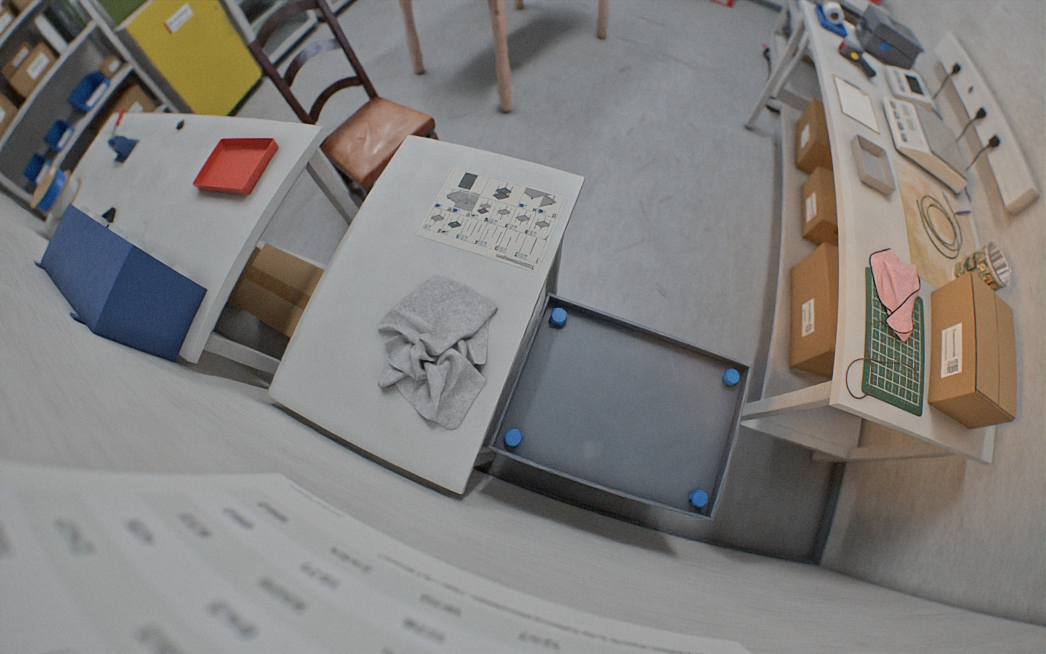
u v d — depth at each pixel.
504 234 0.861
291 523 0.290
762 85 2.022
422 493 0.662
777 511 1.282
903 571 0.716
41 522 0.080
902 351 0.617
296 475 0.433
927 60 0.988
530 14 2.256
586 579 0.479
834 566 1.044
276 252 1.158
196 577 0.145
